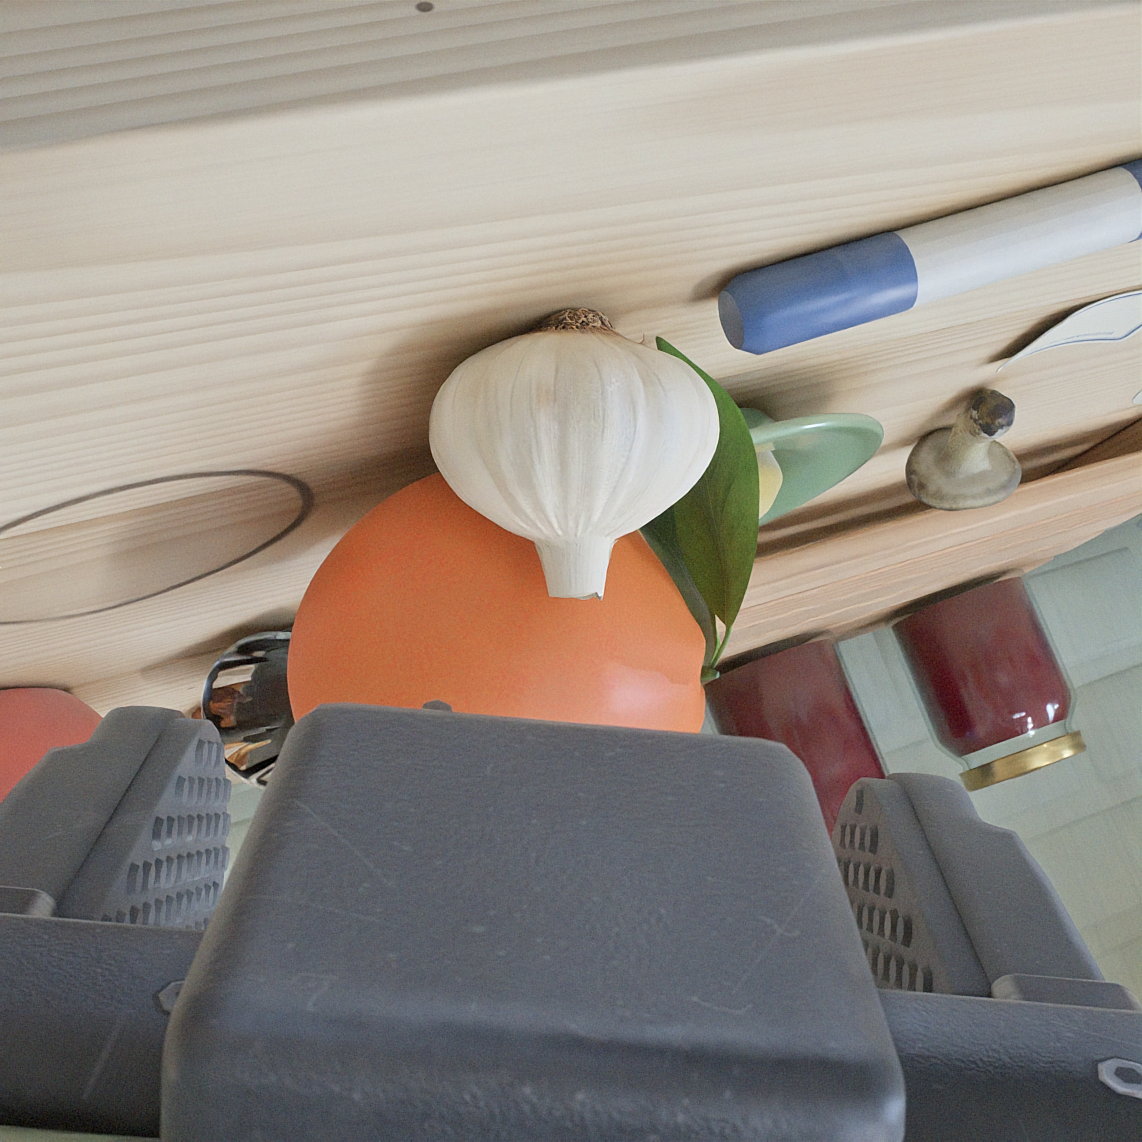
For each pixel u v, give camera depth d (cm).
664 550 42.1
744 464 35.8
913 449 56.8
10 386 27.0
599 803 8.6
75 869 13.0
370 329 30.1
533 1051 6.6
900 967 14.0
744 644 74.3
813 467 47.2
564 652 33.7
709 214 30.5
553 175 26.5
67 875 12.8
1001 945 13.0
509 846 8.1
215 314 27.1
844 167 30.6
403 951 7.1
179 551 39.3
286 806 8.3
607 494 31.0
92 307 25.3
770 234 32.6
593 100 24.5
